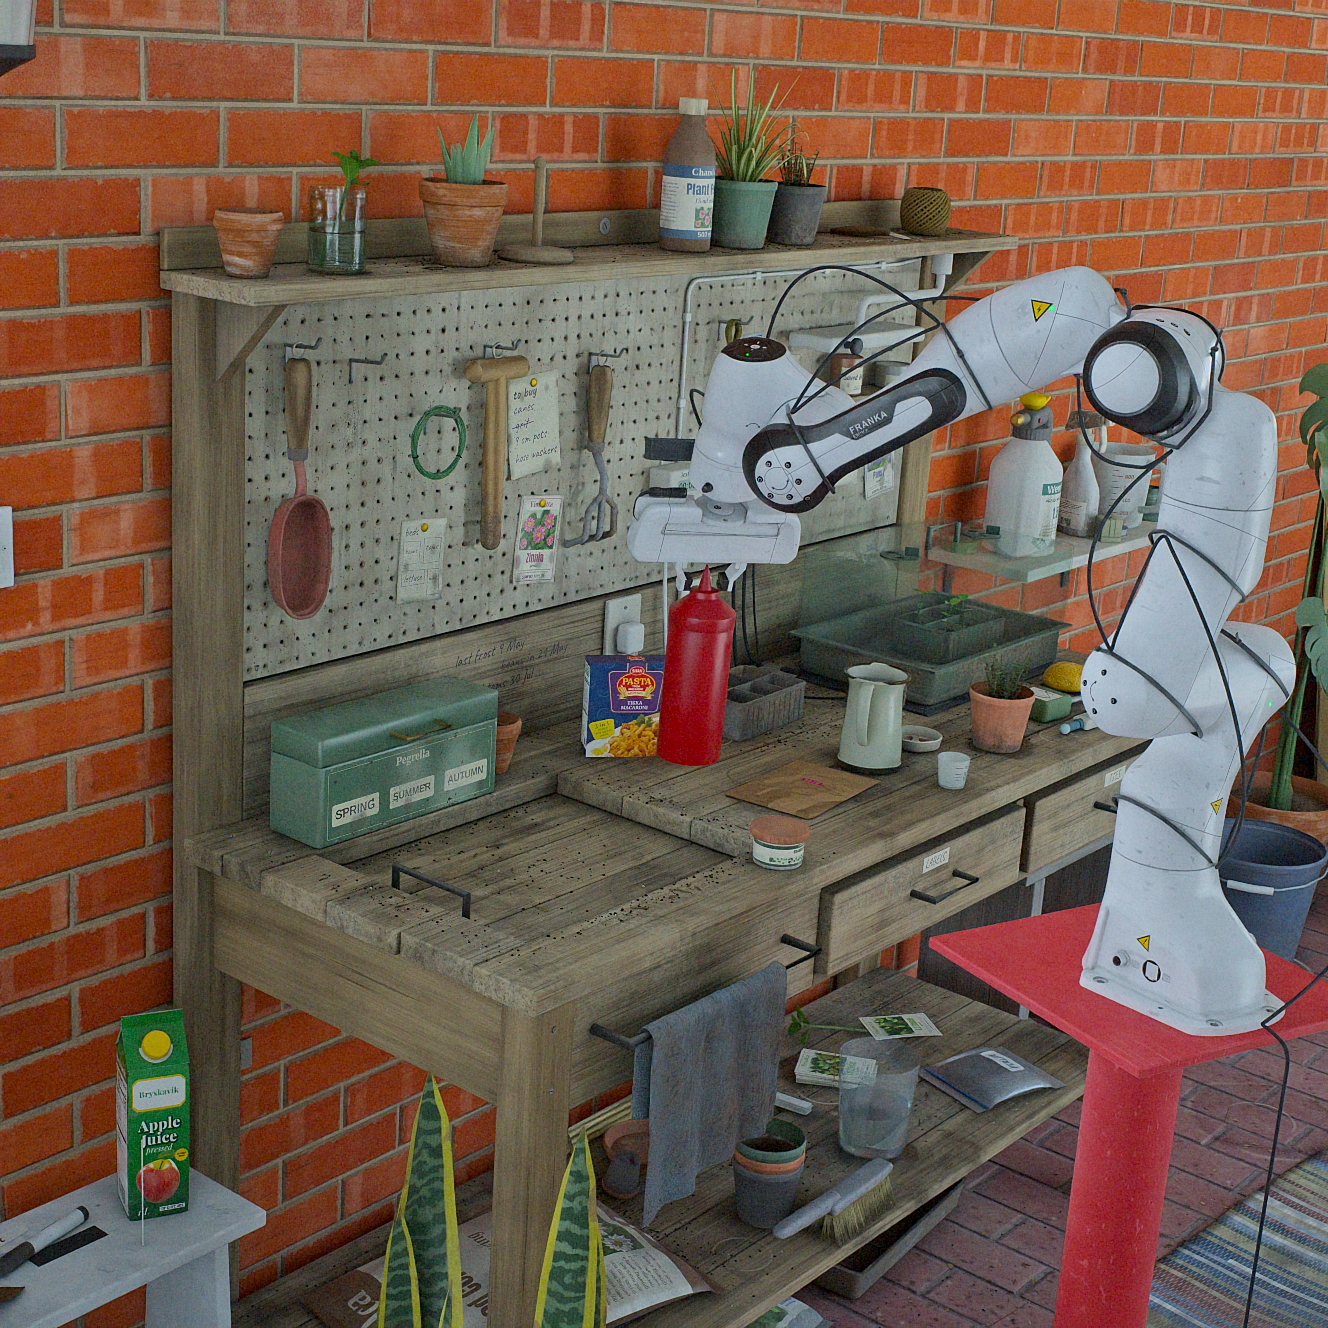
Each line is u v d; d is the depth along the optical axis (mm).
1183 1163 3660
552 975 2168
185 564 2393
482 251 2501
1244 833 4599
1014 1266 3317
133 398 2323
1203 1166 3654
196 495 2360
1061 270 2187
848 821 2644
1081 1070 3452
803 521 3317
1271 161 4399
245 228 2251
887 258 3108
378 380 2546
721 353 2357
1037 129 3656
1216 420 2113
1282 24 4294
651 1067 2257
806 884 2475
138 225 2277
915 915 2719
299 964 2435
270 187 2403
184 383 2336
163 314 2328
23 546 2257
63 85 2167
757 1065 2414
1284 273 4577
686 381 3004
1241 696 2201
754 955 2479
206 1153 2604
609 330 2850
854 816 2662
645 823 2663
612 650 2980
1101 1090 2337
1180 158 4092
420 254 2582
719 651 2524
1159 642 2151
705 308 2999
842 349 3115
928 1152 3167
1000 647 2956
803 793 2721
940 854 2733
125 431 2329
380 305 2521
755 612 3209
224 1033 2581
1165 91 3978
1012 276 3703
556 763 2780
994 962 2325
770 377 2338
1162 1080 2314
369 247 2516
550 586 2877
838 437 2250
